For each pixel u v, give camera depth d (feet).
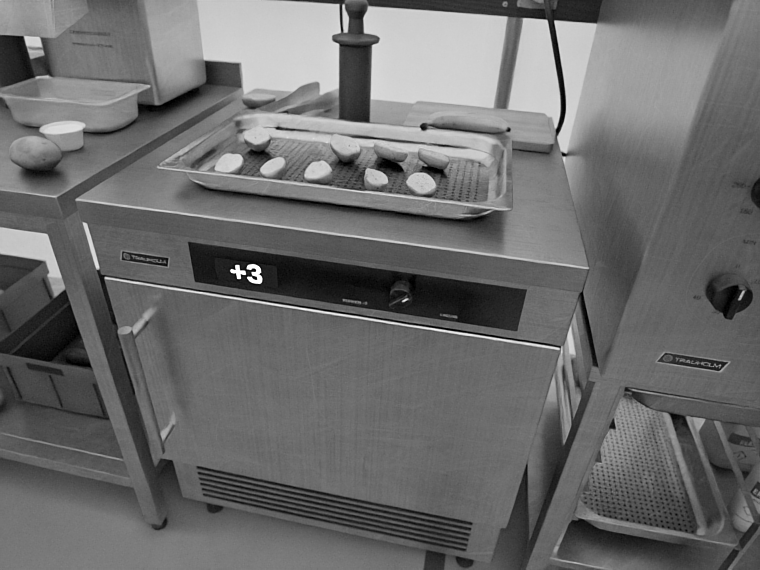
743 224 1.953
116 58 3.615
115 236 2.719
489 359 2.671
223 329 2.921
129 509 4.444
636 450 4.337
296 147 3.310
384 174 3.010
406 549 4.265
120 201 2.599
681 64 1.982
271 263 2.613
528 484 4.195
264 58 4.694
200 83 4.248
